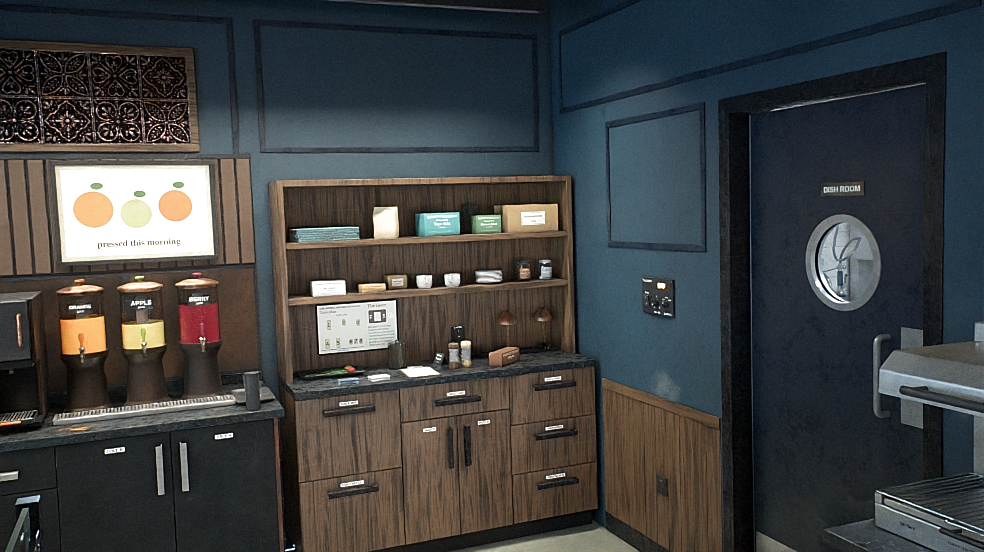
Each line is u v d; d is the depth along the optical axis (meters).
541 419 4.399
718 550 3.653
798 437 3.277
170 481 3.534
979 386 1.915
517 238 4.526
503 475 4.335
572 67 4.593
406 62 4.504
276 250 4.148
